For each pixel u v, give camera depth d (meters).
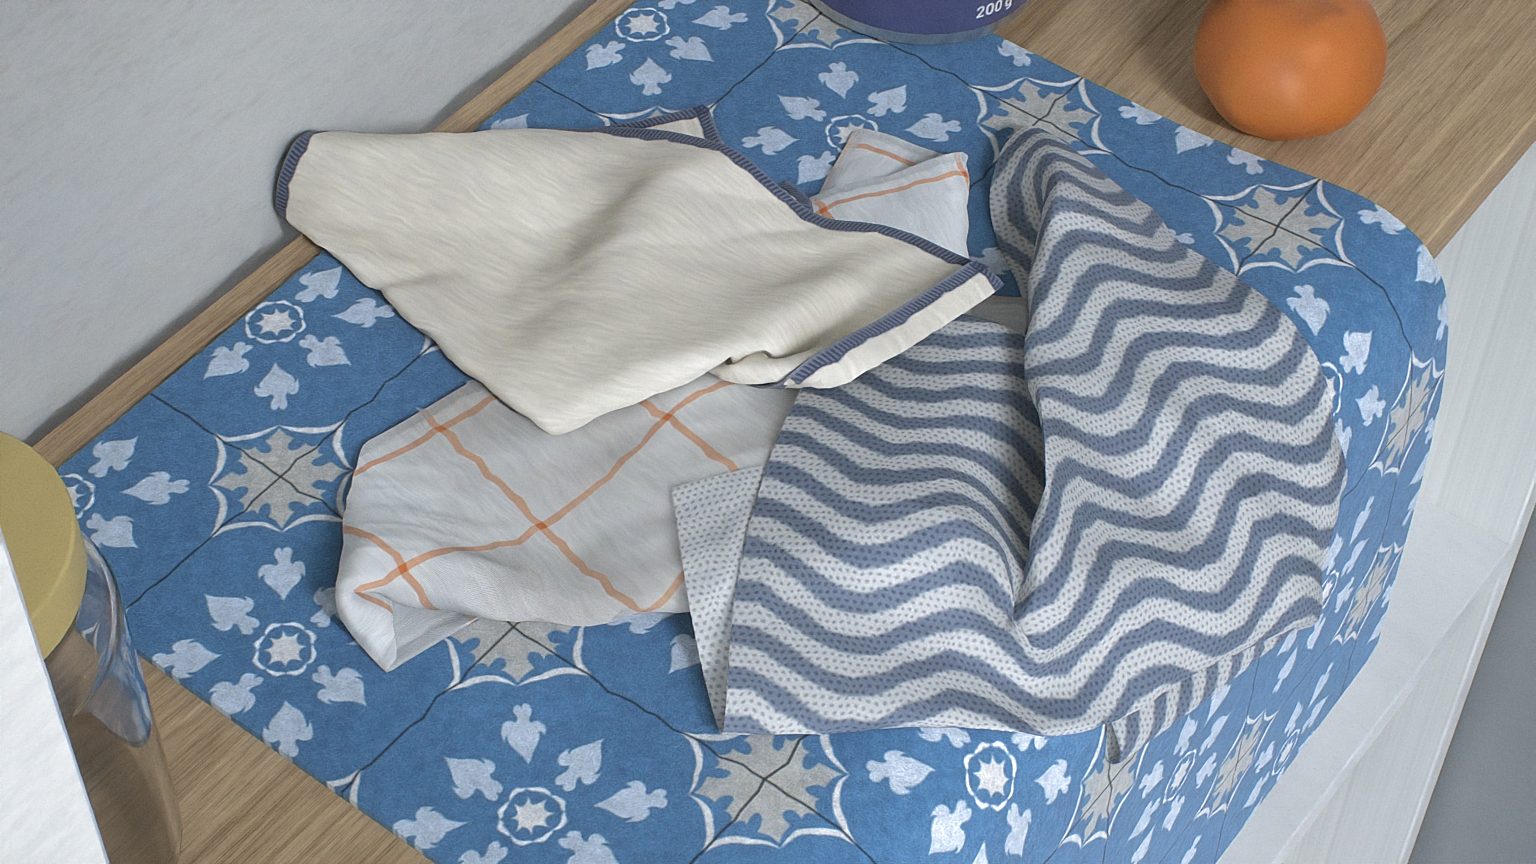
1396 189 0.902
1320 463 0.835
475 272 0.863
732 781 0.732
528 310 0.846
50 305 0.818
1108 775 0.794
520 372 0.818
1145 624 0.774
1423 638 1.254
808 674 0.740
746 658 0.742
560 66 0.934
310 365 0.839
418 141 0.873
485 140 0.880
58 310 0.822
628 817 0.727
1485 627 1.348
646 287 0.830
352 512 0.785
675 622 0.774
